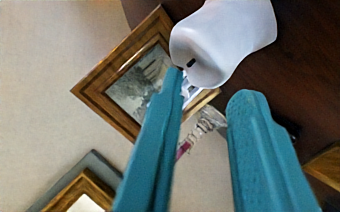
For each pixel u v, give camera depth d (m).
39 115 0.413
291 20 0.092
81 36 0.452
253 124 0.061
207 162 0.521
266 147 0.053
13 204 0.386
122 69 0.201
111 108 0.220
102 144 0.446
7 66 0.403
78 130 0.433
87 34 0.456
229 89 0.216
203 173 0.515
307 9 0.082
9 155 0.391
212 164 0.525
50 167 0.411
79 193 0.388
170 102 0.055
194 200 0.501
